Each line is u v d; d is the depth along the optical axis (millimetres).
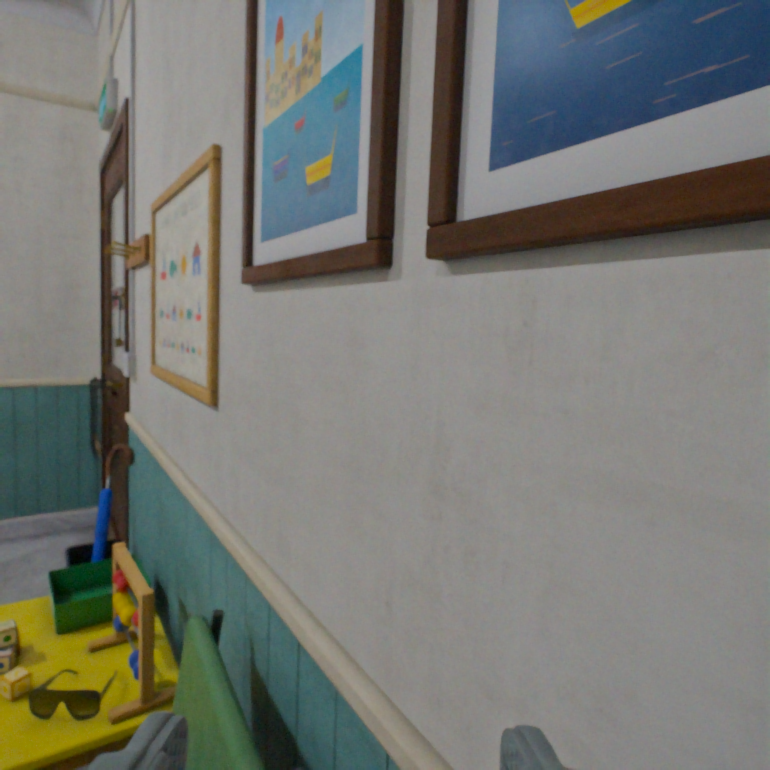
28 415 3086
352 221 589
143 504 1854
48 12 2936
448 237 434
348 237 597
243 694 945
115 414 2596
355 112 579
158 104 1558
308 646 679
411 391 513
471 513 444
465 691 454
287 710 772
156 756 132
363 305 587
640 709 321
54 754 1006
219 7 1029
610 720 338
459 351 454
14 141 2930
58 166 3050
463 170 435
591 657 349
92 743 1040
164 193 1414
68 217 3101
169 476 1445
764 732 266
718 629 283
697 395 290
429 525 493
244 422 938
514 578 405
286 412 776
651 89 300
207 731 693
